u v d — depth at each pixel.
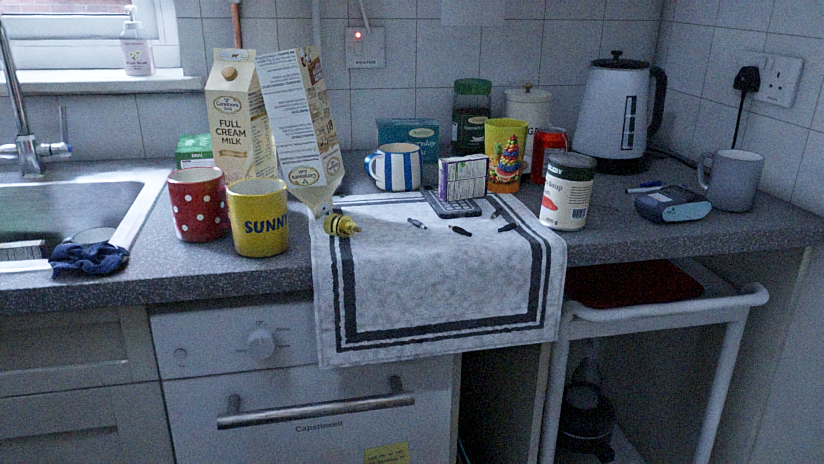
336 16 1.264
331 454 0.976
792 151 1.079
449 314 0.886
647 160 1.268
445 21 1.316
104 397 0.863
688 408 1.403
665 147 1.445
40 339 0.817
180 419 0.889
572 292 1.134
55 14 1.291
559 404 1.109
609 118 1.212
